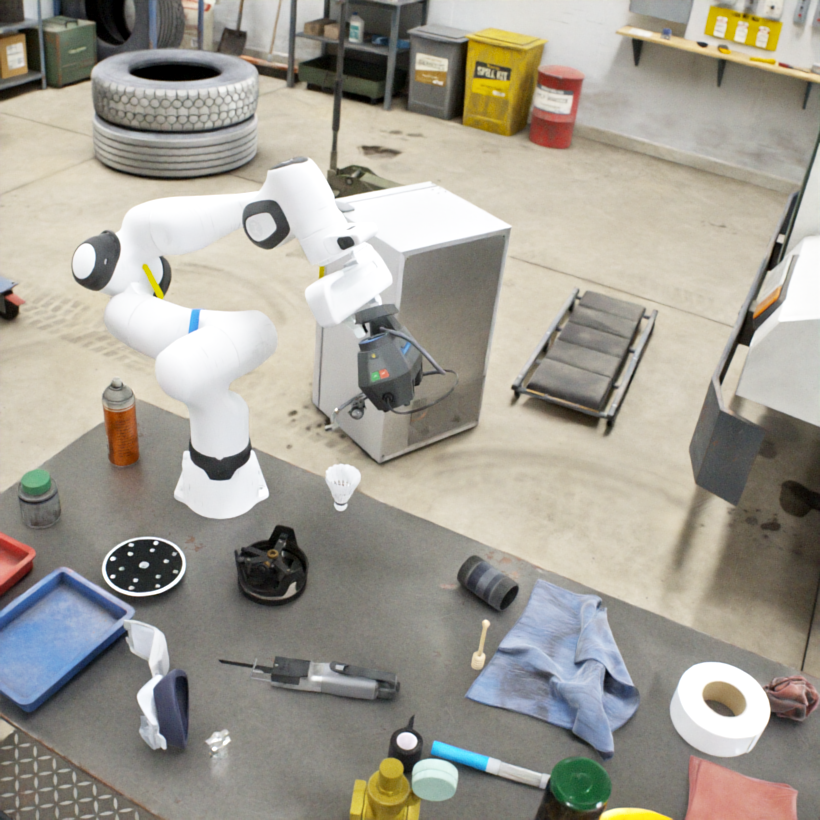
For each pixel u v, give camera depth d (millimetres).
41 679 1425
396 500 3224
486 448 3528
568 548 3104
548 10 6642
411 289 3006
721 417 2600
